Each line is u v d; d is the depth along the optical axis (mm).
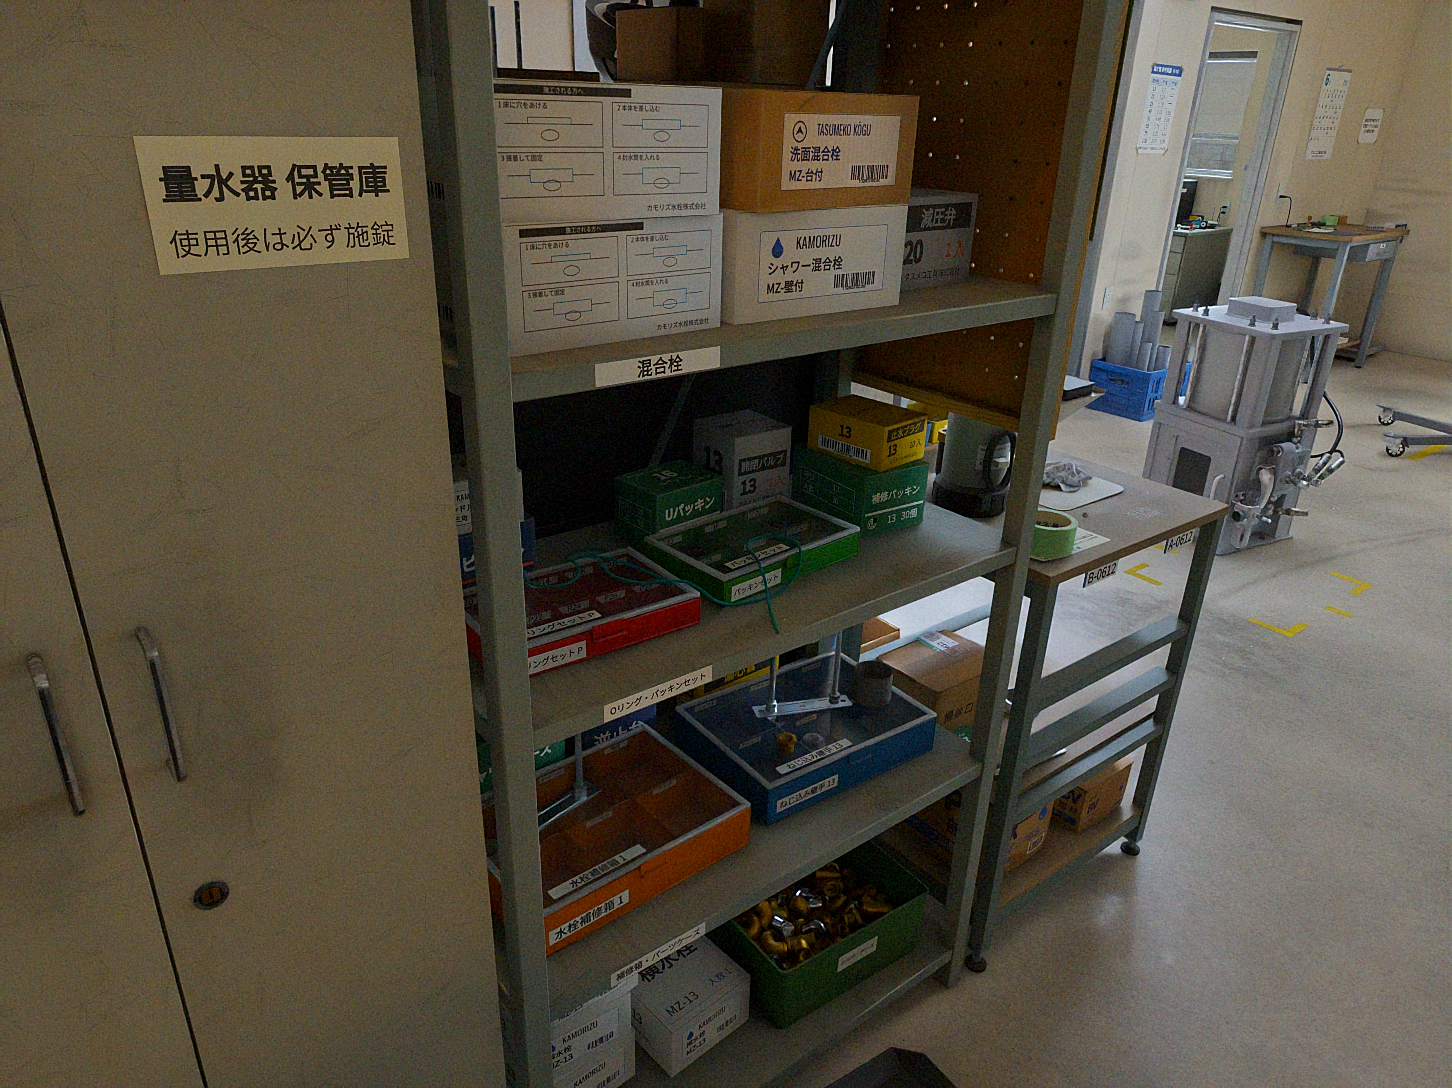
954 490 1814
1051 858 2047
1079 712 1921
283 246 743
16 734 741
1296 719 2793
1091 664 1850
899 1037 1800
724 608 1313
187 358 729
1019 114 1415
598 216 962
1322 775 2558
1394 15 6478
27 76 620
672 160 988
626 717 1623
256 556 808
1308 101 6151
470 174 807
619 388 1557
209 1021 925
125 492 733
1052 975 1940
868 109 1132
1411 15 6627
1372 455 5020
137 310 699
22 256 648
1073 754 1980
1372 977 1959
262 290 745
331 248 765
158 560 763
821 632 1298
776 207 1084
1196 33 5179
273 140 716
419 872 1020
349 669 894
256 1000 950
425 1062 1115
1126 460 4829
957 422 1785
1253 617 3354
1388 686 2971
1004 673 1627
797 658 2025
